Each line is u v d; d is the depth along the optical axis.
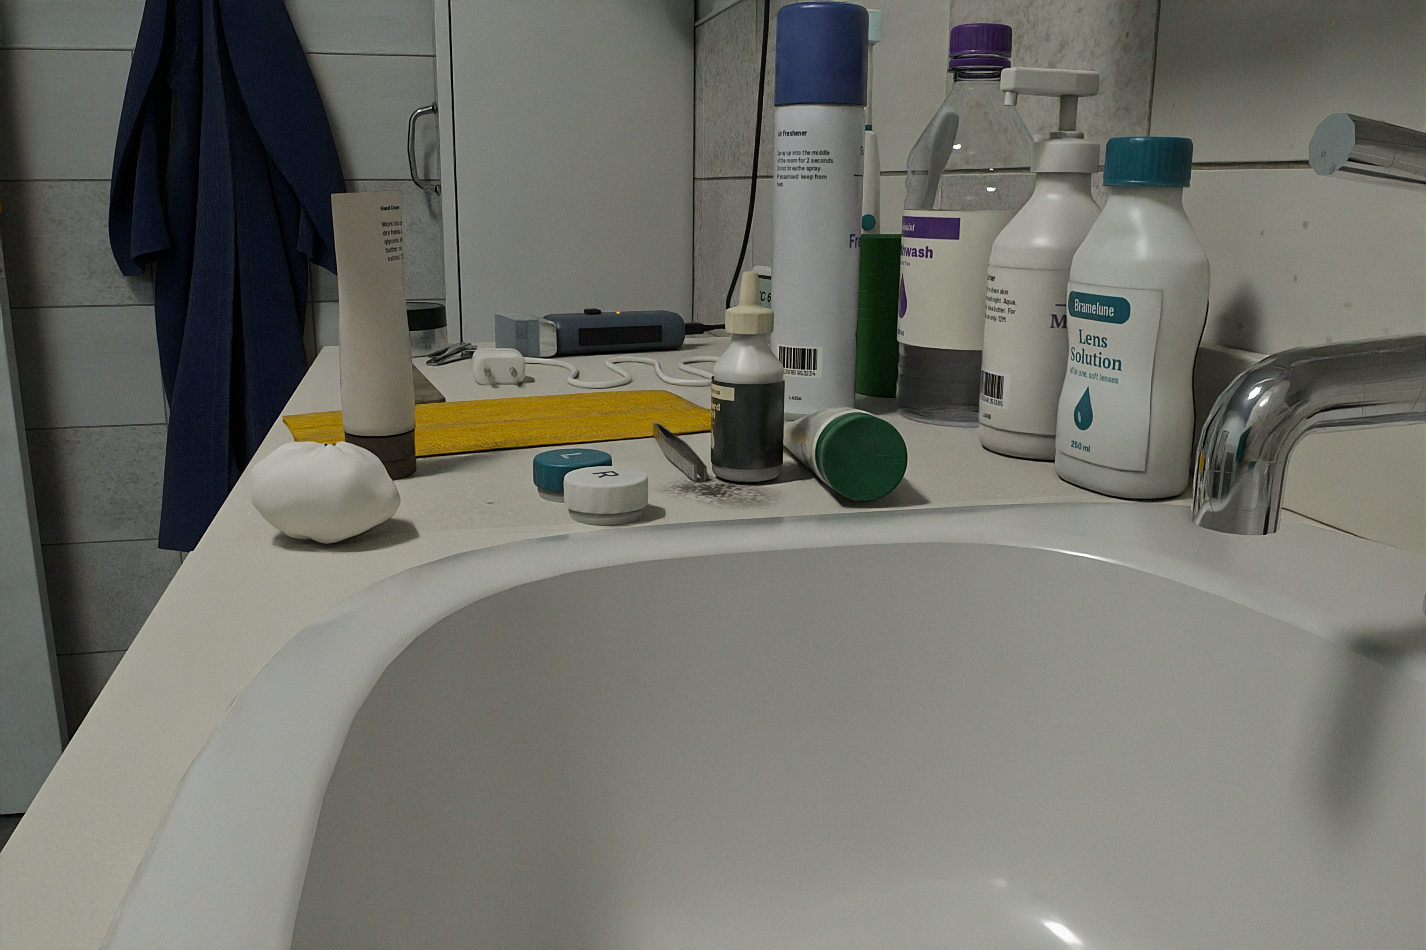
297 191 1.745
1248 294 0.519
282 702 0.264
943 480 0.525
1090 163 0.543
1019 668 0.404
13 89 1.750
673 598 0.386
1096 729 0.390
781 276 0.642
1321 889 0.316
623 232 1.578
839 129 0.615
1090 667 0.390
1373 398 0.273
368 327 0.493
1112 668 0.385
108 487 1.923
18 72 1.746
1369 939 0.301
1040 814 0.401
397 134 1.897
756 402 0.502
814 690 0.402
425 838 0.310
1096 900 0.385
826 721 0.404
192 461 1.766
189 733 0.274
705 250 1.539
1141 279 0.469
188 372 1.752
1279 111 0.493
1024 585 0.401
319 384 0.766
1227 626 0.349
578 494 0.447
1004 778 0.407
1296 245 0.488
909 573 0.405
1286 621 0.330
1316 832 0.319
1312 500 0.463
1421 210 0.423
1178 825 0.365
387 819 0.282
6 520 1.708
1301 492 0.469
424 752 0.313
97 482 1.917
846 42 0.605
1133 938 0.372
